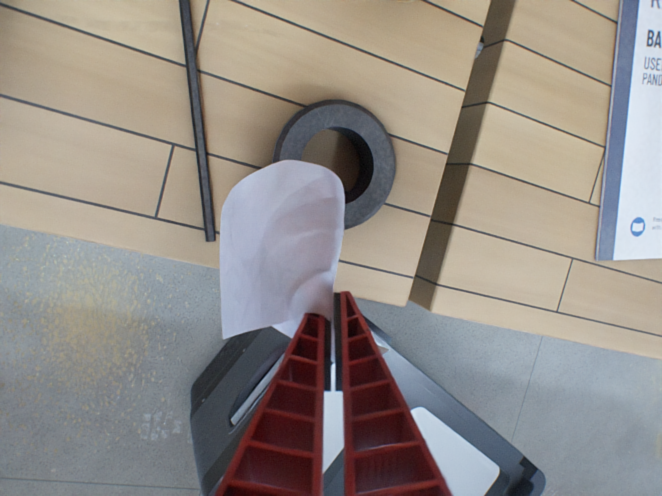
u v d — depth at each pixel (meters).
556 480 1.634
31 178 0.258
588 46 0.354
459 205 0.341
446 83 0.323
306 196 0.192
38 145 0.257
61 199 0.264
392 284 0.332
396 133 0.318
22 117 0.253
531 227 0.361
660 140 0.382
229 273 0.244
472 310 0.355
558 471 1.631
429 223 0.371
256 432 0.111
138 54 0.266
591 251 0.381
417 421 1.350
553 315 0.379
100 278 1.115
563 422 1.608
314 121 0.277
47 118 0.257
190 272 1.177
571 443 1.632
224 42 0.278
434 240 0.359
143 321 1.159
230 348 1.161
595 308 0.391
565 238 0.372
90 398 1.147
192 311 1.191
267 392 0.120
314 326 0.149
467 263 0.348
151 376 1.183
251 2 0.280
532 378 1.543
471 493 1.089
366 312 1.334
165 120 0.274
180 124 0.277
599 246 0.379
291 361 0.132
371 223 0.321
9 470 1.115
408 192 0.326
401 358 0.910
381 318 1.351
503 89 0.338
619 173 0.374
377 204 0.296
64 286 1.097
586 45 0.353
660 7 0.364
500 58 0.335
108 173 0.269
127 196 0.274
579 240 0.376
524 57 0.339
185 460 1.237
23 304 1.077
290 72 0.292
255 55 0.284
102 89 0.263
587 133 0.364
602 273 0.388
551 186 0.361
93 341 1.129
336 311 0.152
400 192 0.324
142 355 1.169
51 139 0.259
